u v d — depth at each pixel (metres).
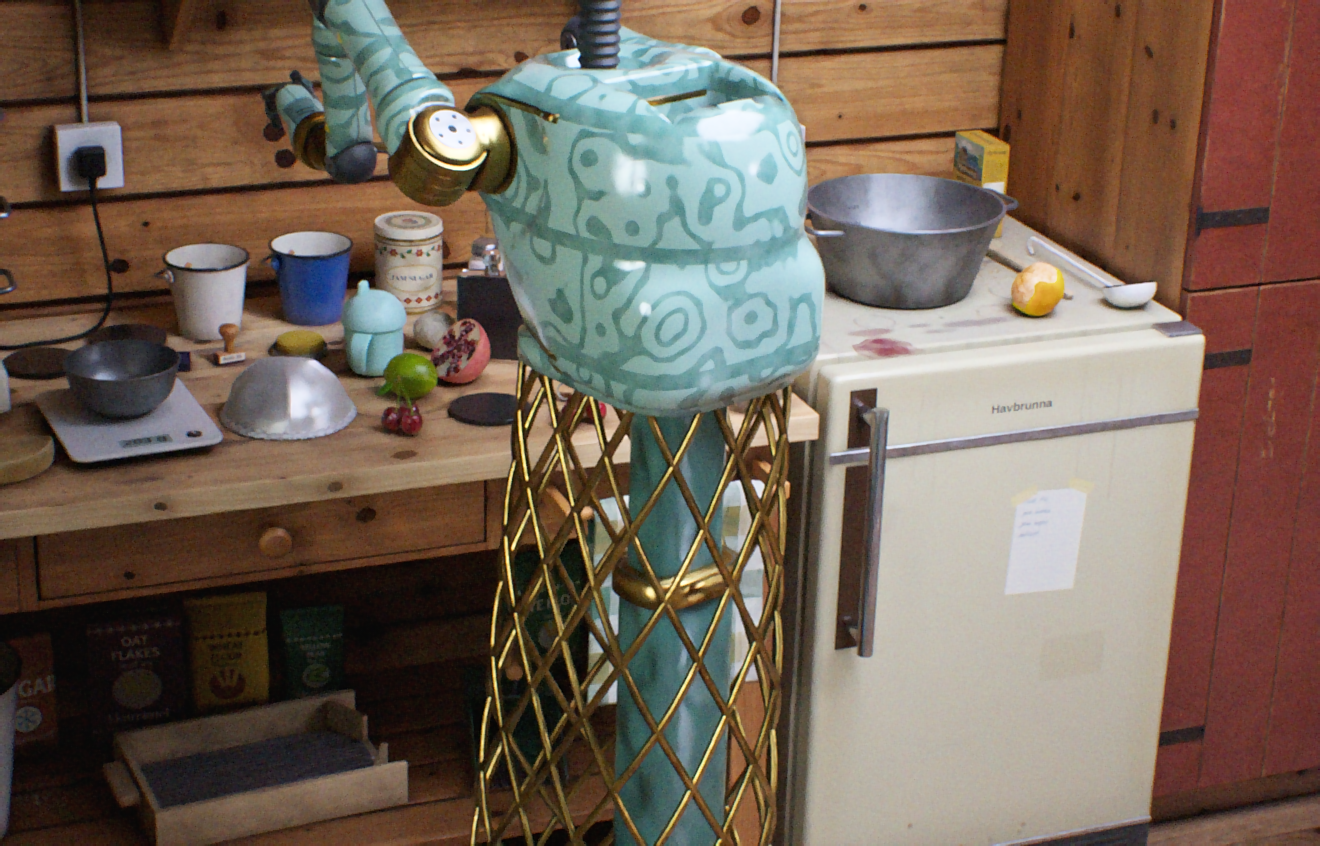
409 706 3.541
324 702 3.434
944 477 3.179
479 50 3.429
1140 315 3.304
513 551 2.674
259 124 3.353
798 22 3.591
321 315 3.315
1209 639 3.556
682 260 2.323
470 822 3.250
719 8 3.538
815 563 3.176
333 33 2.481
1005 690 3.344
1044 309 3.260
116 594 2.866
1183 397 3.273
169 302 3.398
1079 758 3.437
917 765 3.336
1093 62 3.482
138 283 3.373
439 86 2.400
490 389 3.118
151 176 3.325
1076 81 3.532
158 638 3.374
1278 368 3.421
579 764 3.400
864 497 3.143
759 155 2.321
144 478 2.825
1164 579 3.375
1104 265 3.516
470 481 2.925
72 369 2.959
